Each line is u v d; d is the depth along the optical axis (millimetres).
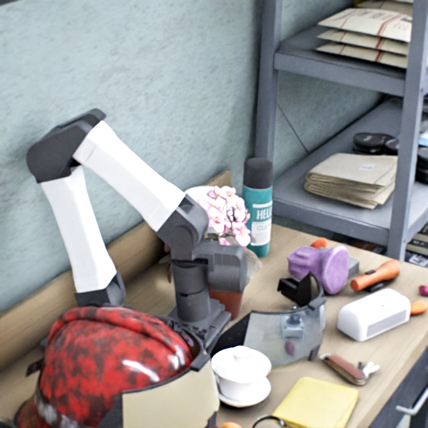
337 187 2417
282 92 2486
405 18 2242
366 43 2195
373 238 2288
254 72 2323
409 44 2083
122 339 1398
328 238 3021
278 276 2041
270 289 1990
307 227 2846
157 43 1924
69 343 1416
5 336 1670
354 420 1598
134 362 1377
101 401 1371
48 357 1446
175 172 2103
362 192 2397
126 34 1823
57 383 1408
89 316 1441
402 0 2361
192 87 2084
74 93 1725
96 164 1565
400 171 2191
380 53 2204
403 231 2237
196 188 2049
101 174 1571
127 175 1560
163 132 2022
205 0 2047
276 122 2495
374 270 1996
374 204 2366
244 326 1700
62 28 1652
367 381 1702
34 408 1477
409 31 2157
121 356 1379
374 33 2170
